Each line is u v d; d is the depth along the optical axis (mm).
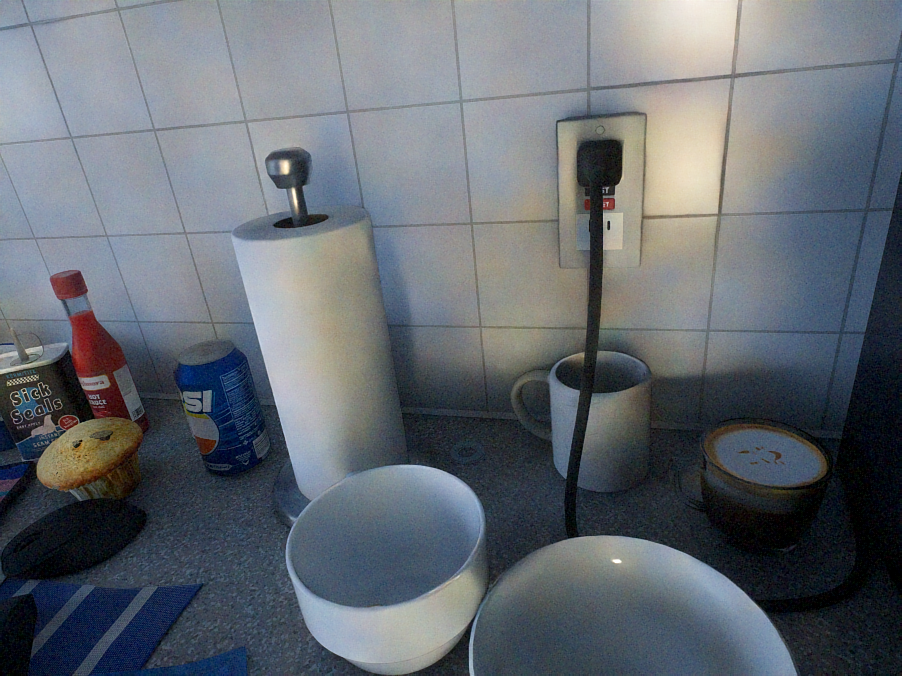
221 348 520
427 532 406
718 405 521
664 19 405
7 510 531
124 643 385
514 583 325
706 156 436
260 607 403
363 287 415
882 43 381
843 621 350
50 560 439
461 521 381
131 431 524
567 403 451
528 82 445
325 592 369
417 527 407
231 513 496
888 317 366
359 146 501
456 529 387
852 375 480
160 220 588
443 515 394
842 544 402
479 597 332
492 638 305
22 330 711
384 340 449
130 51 517
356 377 430
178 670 356
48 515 476
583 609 345
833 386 488
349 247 397
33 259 655
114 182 582
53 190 605
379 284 441
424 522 405
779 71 402
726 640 304
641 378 475
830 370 482
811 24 386
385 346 451
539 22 426
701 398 523
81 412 600
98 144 567
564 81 439
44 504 533
